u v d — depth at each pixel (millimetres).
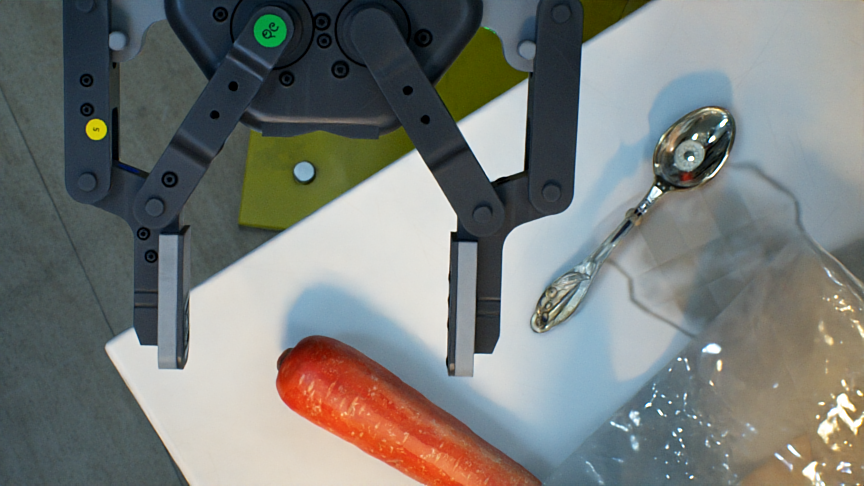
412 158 1036
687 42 1045
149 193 588
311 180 1864
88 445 1842
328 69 584
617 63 1043
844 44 1044
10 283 1866
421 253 1028
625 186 1033
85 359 1854
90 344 1856
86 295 1864
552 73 582
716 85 1041
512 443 1013
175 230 594
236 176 1880
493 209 586
